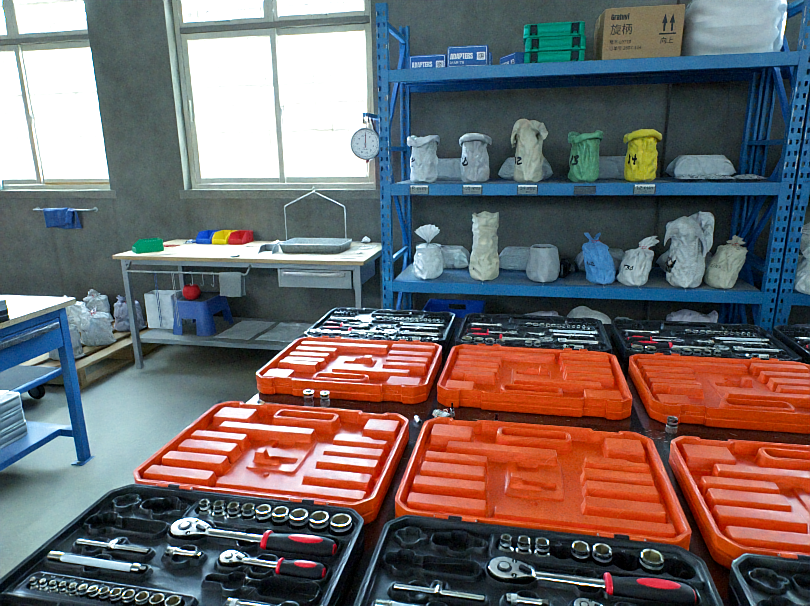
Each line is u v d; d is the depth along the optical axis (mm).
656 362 1508
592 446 1123
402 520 870
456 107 3571
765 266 2832
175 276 4283
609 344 1640
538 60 2861
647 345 1628
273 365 1547
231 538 843
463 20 3437
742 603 721
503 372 1507
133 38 3883
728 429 1226
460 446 1087
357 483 981
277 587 762
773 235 2757
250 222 4049
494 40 3430
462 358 1562
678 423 1248
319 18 3705
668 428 1196
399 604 705
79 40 4085
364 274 3477
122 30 3885
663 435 1205
